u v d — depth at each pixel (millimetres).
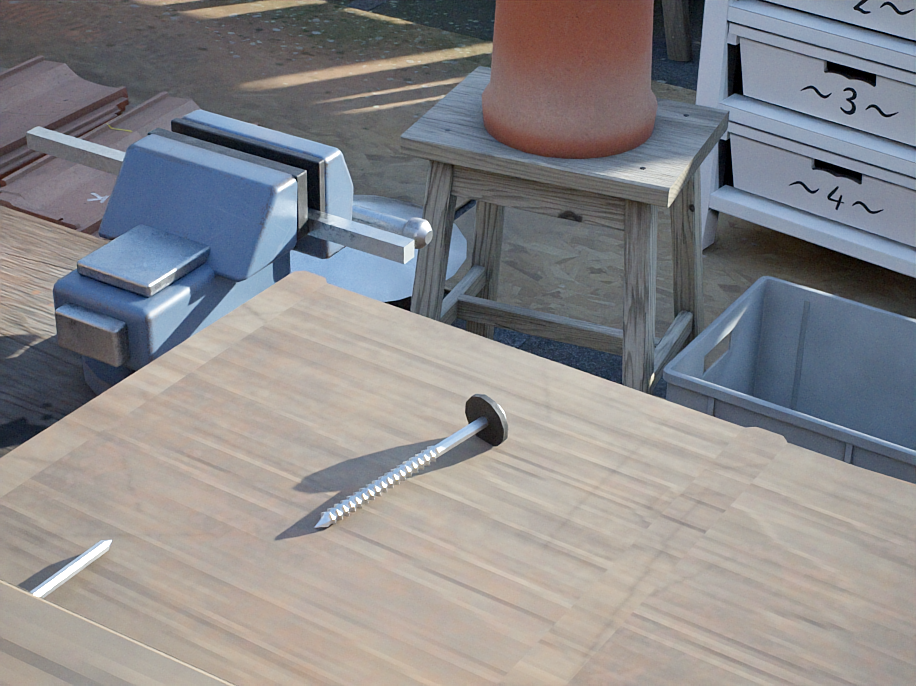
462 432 451
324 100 3449
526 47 2139
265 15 3825
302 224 973
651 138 2232
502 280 2859
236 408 470
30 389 983
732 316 2306
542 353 2691
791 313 2378
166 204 968
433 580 411
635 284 2206
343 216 1007
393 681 382
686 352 2211
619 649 392
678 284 2412
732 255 2946
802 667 388
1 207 1167
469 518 431
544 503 437
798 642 395
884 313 2303
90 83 3052
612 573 415
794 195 2824
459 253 2528
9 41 3673
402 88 3506
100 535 423
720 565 418
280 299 519
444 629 397
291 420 466
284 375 485
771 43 2721
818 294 2343
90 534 423
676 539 426
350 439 459
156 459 450
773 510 437
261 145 987
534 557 419
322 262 2452
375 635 394
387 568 415
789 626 400
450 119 2269
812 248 2972
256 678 382
